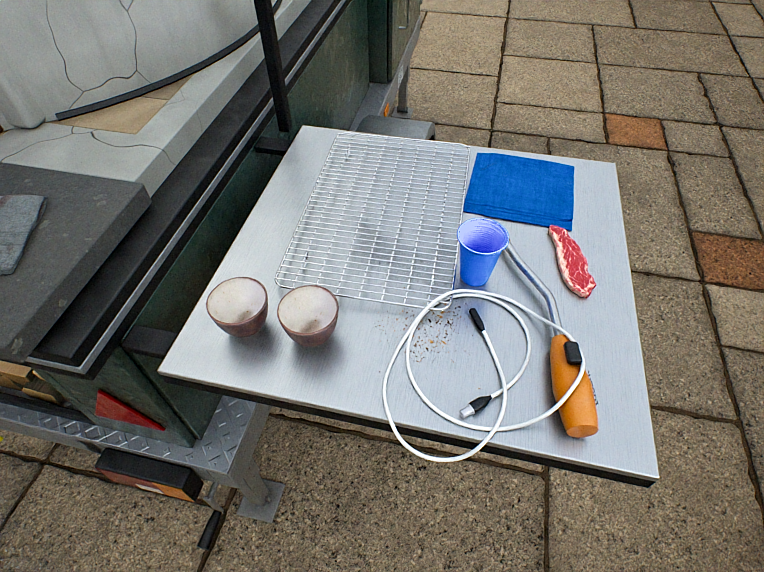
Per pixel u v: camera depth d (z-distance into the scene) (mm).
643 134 2536
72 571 1276
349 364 619
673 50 3146
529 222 781
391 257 718
